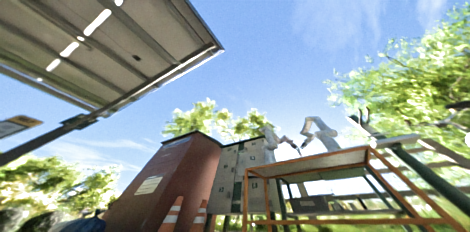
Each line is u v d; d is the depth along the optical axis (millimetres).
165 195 1436
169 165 1847
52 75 2142
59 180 8911
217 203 1571
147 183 1726
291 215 1288
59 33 1877
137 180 1922
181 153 1976
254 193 1460
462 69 3433
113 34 1929
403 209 883
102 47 1989
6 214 1292
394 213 1074
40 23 1782
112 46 2043
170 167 1789
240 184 1661
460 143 3067
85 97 2582
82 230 1048
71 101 2619
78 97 2687
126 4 1698
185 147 2081
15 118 1687
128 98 2641
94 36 1931
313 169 1284
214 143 2629
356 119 1501
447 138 3349
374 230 1276
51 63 2169
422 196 605
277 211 1322
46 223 1598
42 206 3904
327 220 697
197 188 1816
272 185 1533
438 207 561
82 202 7720
